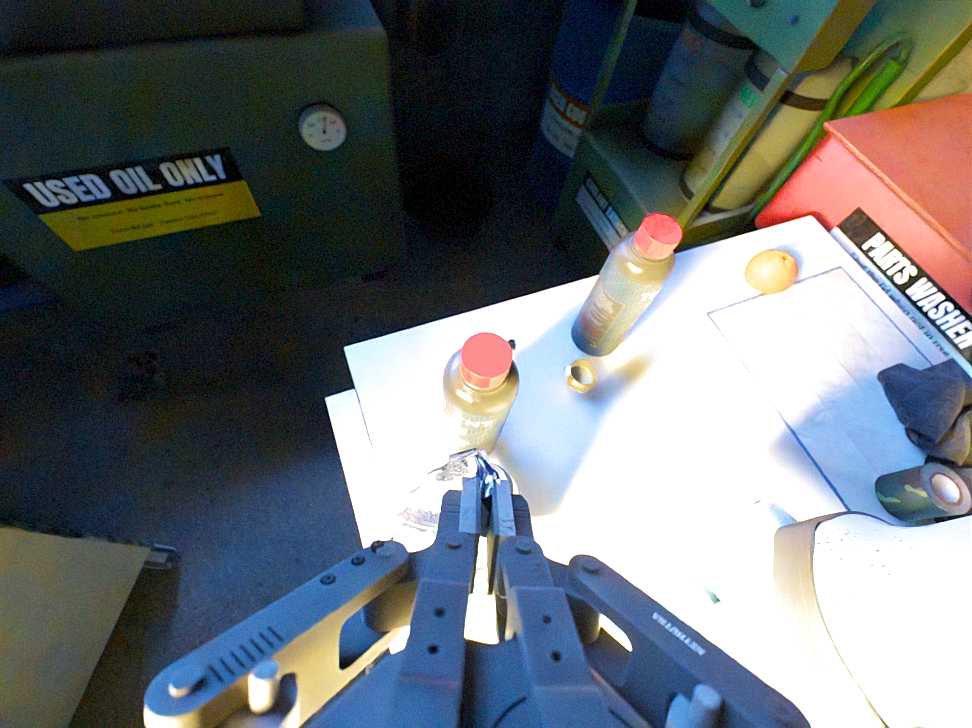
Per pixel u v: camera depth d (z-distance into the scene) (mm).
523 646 90
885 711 160
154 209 995
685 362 512
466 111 1738
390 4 1273
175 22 753
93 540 837
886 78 796
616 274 386
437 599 99
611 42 1079
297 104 925
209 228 1091
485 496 158
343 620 102
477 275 1609
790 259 540
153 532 1103
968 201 639
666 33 1182
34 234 938
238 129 921
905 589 161
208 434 1231
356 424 434
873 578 171
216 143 927
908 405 490
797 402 503
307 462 1227
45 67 723
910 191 633
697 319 544
